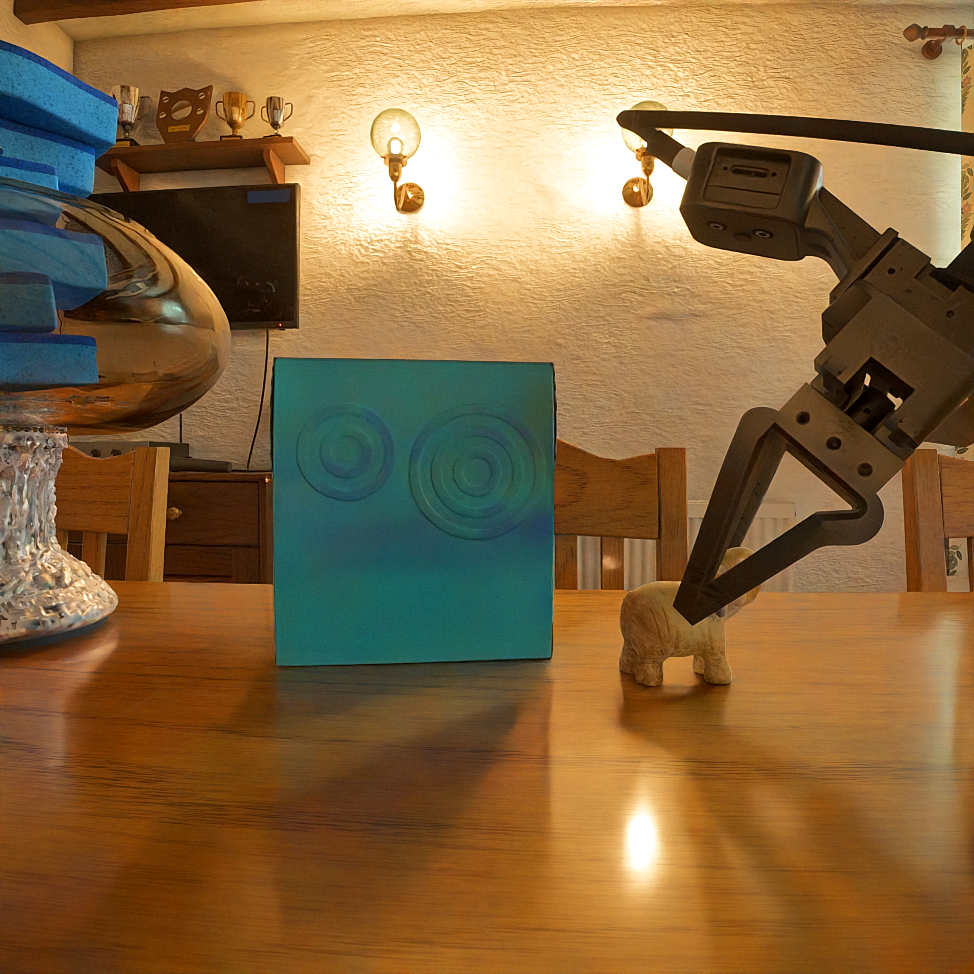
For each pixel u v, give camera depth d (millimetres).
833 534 209
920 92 1956
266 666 279
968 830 148
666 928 119
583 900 128
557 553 748
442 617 286
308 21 2080
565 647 311
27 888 126
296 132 2092
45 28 1999
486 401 286
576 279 2039
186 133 1994
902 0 1930
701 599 245
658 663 255
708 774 181
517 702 238
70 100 327
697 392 2022
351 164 2082
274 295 2011
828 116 1976
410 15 2057
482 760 191
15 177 302
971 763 183
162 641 315
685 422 2028
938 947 111
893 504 1990
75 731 206
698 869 137
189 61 2109
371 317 2086
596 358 2042
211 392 2126
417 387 282
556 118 2030
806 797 167
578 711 230
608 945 115
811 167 238
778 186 242
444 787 174
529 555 290
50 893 125
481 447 286
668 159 276
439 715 226
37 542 327
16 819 152
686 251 2014
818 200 243
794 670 273
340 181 2085
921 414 173
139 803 162
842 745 198
